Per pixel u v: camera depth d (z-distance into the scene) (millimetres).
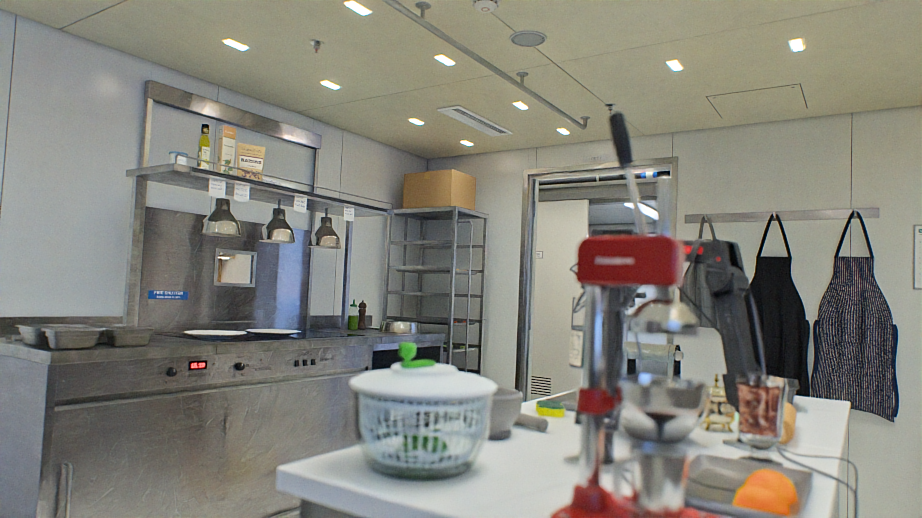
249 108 3310
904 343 2967
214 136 3134
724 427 1556
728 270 1386
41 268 2483
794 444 1401
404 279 4332
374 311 4163
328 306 3807
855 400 3029
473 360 4308
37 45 2465
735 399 1349
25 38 2429
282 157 3499
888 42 2310
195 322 3025
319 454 2986
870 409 2986
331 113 3554
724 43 2381
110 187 2706
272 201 3158
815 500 993
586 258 876
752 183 3387
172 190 2948
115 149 2723
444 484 993
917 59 2452
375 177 4160
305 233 3611
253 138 3333
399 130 3861
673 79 2785
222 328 3152
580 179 4822
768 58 2506
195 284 3023
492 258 4278
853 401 3037
